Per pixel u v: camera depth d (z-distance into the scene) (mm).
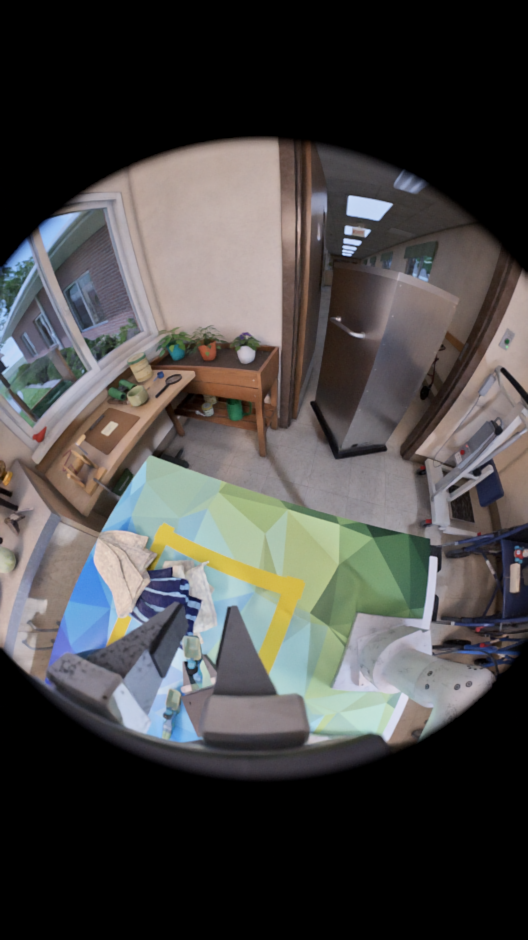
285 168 231
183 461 1446
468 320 1017
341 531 432
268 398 1475
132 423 738
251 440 1614
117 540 405
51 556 337
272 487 1359
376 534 418
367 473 1381
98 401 858
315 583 368
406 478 1329
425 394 1834
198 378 1044
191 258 710
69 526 411
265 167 238
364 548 402
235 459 1510
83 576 355
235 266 729
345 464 1438
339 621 312
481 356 565
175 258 712
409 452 1353
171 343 1088
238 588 370
